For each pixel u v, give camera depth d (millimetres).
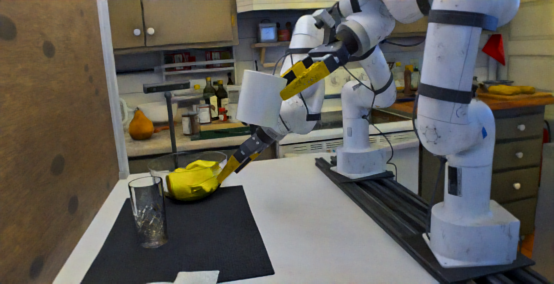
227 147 1930
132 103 2383
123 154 1440
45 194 772
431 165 2123
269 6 2028
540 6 2425
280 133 957
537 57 2511
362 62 998
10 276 596
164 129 2237
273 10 2415
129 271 782
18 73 699
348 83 1182
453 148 587
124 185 1359
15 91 682
